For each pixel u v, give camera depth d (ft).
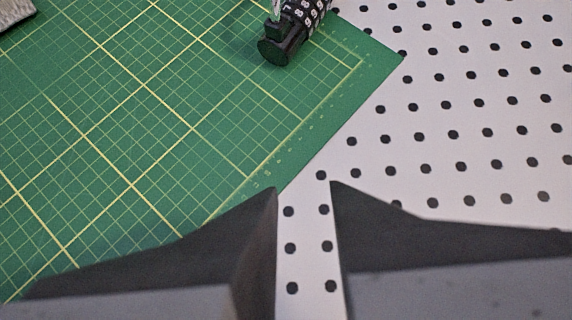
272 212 0.329
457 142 0.712
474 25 0.816
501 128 0.719
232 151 0.720
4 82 0.813
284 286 0.629
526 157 0.693
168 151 0.727
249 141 0.726
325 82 0.768
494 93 0.749
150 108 0.767
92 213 0.687
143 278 0.196
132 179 0.708
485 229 0.198
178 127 0.746
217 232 0.250
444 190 0.678
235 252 0.211
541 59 0.773
